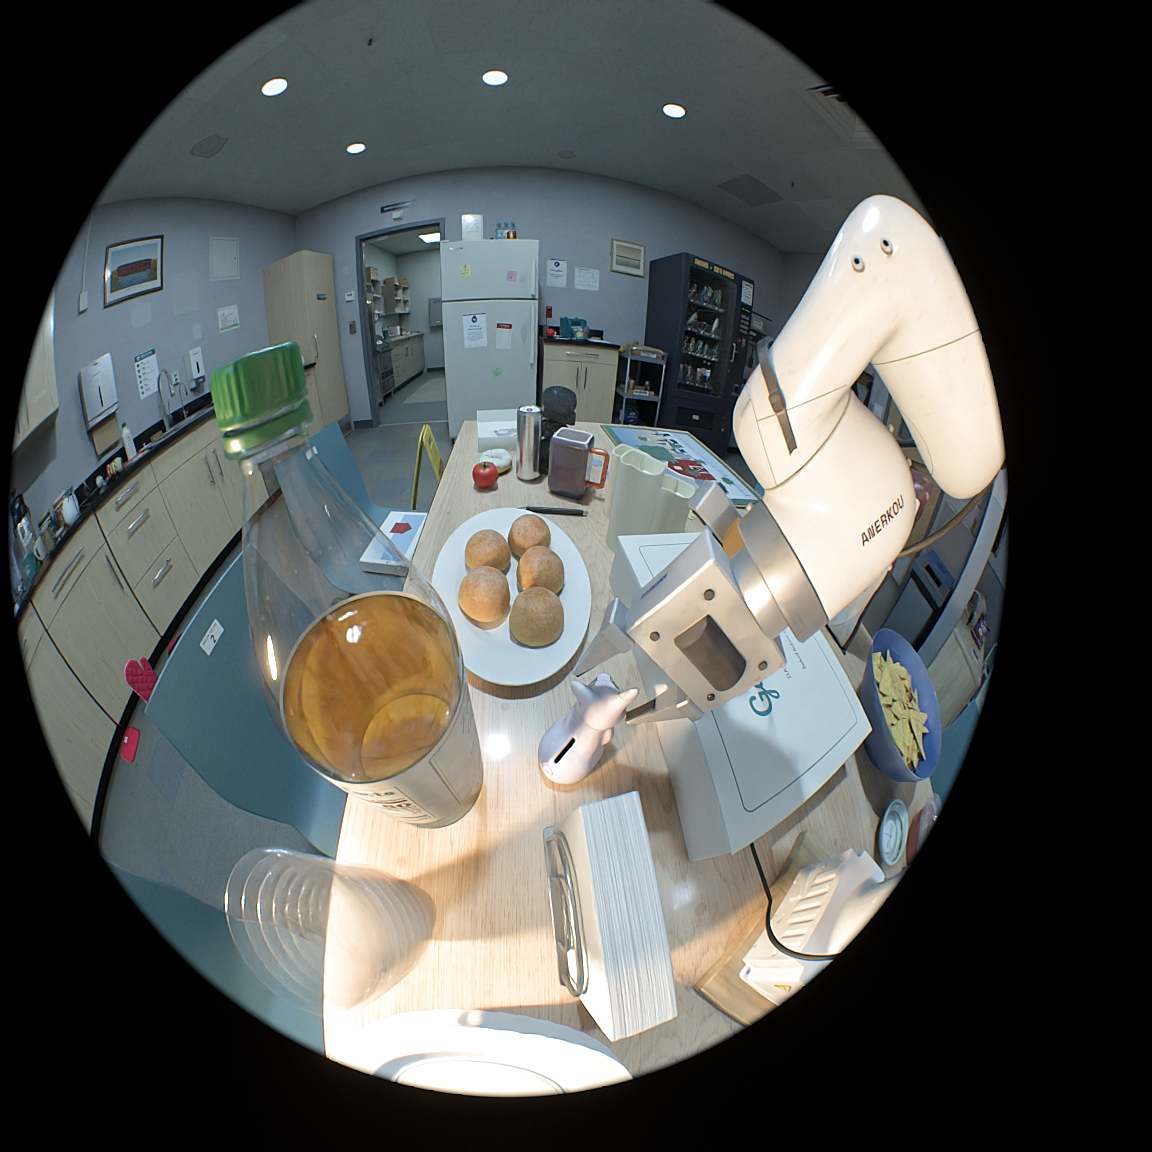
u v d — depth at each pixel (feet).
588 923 0.265
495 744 0.866
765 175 2.874
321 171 4.467
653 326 8.682
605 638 0.621
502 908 0.459
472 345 7.718
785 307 7.623
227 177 2.278
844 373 0.183
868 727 0.384
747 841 0.353
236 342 5.835
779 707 0.612
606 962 0.171
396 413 12.876
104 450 1.894
